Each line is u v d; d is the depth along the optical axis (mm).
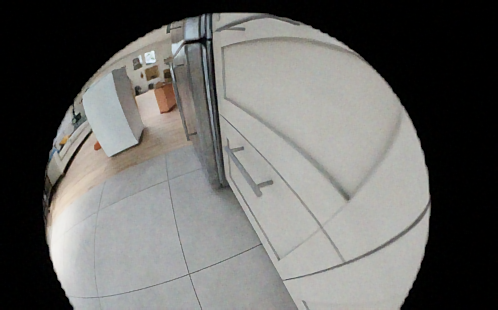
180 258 557
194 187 781
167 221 658
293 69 108
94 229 615
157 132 1237
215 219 664
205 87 324
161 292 469
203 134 450
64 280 321
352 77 57
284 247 326
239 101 260
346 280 141
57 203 755
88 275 445
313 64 82
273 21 52
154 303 438
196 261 551
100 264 500
